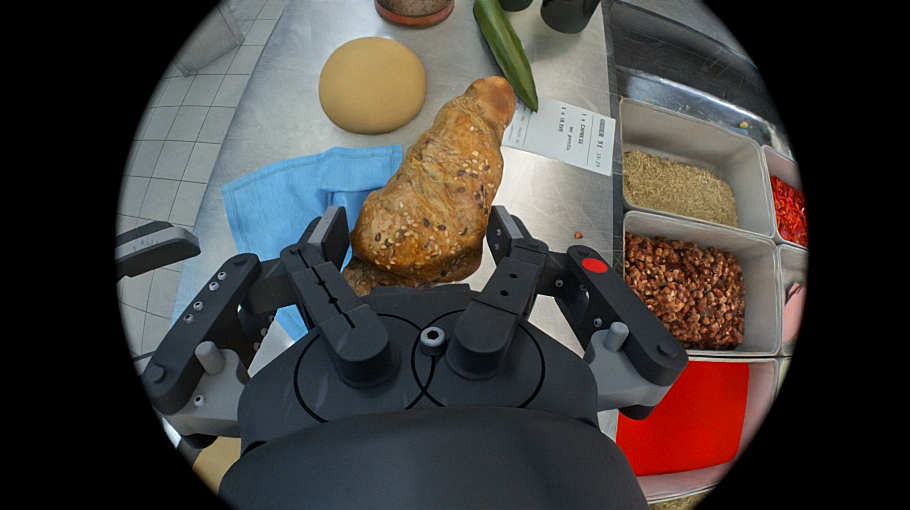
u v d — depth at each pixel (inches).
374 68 10.88
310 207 10.87
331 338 2.48
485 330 2.65
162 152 47.77
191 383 2.44
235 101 51.15
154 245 3.94
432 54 13.56
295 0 13.76
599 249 12.20
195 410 2.32
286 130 12.10
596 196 12.71
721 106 20.96
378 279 5.36
